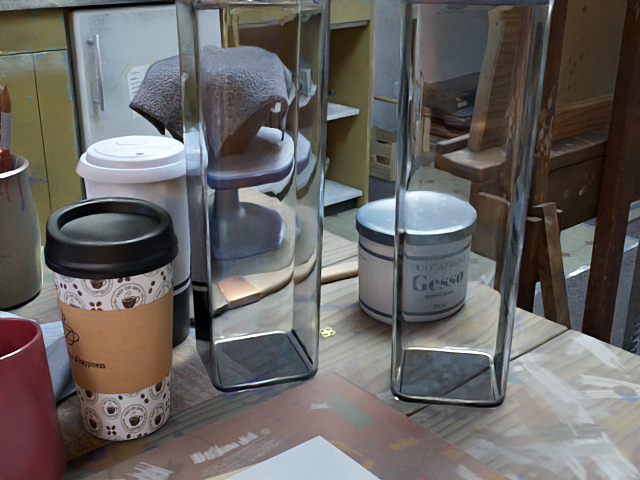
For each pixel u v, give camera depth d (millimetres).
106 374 566
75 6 2353
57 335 734
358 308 792
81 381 577
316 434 585
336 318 773
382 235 728
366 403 623
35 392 508
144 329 561
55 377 629
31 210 785
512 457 578
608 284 1170
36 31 2243
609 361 703
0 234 753
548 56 863
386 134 3897
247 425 595
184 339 727
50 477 523
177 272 693
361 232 750
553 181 1053
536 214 920
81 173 655
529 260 922
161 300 565
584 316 1197
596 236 1152
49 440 522
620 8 1123
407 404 638
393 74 4056
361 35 3107
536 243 919
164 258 552
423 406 638
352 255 917
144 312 556
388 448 571
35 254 793
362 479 537
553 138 1101
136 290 546
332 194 3263
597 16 1092
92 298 542
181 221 681
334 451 565
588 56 1116
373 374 679
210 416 621
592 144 1093
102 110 2380
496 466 568
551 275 924
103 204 593
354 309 790
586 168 1098
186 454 563
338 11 2938
